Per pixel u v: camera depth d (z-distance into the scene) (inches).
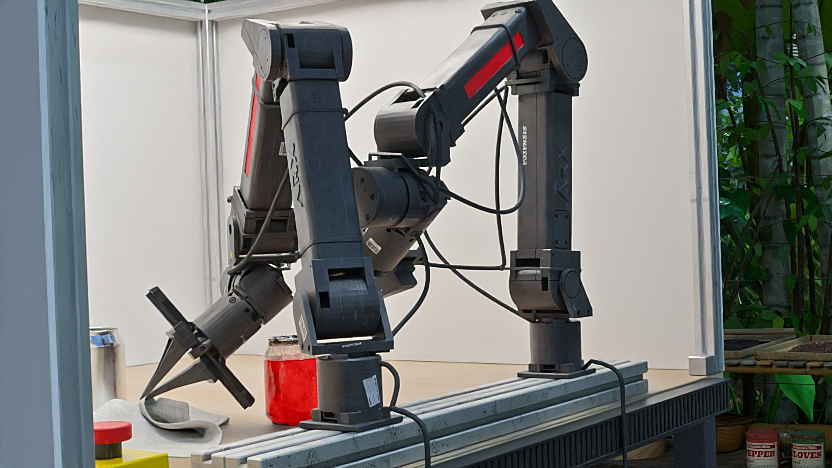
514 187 79.76
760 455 170.04
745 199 235.53
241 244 56.35
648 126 74.57
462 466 47.41
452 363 81.98
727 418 194.60
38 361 33.71
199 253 92.95
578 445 55.06
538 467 52.18
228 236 57.39
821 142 235.71
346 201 48.40
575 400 58.53
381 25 85.21
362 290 47.27
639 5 74.69
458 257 82.21
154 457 38.82
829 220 219.26
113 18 86.71
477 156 81.23
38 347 33.69
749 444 171.17
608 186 76.11
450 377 74.44
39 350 33.67
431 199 52.12
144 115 88.85
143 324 88.22
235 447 43.49
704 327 71.94
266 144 54.19
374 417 46.47
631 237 75.35
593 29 76.41
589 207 76.86
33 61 33.54
